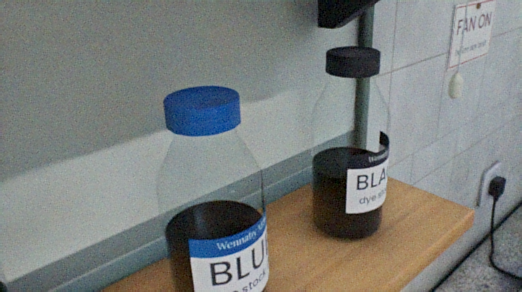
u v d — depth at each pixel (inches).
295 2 17.31
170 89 14.54
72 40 12.02
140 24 13.22
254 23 16.19
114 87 13.20
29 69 11.49
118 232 14.69
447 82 27.59
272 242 16.78
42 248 13.05
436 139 28.79
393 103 23.83
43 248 13.07
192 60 14.81
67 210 13.26
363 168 15.34
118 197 14.32
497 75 32.98
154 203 15.36
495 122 35.48
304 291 14.33
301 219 18.15
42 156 12.32
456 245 37.25
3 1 10.69
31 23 11.23
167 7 13.66
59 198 12.99
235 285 11.65
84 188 13.44
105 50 12.71
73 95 12.44
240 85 16.55
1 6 10.69
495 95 33.83
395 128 24.72
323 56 19.35
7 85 11.24
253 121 17.53
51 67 11.84
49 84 11.93
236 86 16.43
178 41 14.25
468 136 32.40
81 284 14.27
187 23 14.30
